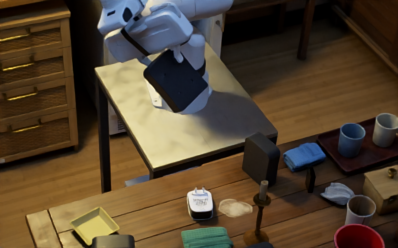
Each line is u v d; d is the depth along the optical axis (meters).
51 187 2.825
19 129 2.770
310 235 1.754
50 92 2.720
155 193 1.832
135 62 2.294
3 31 2.470
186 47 1.985
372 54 3.574
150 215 1.777
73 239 1.712
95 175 2.883
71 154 2.964
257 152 1.818
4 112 2.691
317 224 1.781
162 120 2.097
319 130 3.142
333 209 1.820
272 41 3.616
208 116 2.120
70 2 3.123
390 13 3.320
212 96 2.188
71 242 1.705
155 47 1.569
